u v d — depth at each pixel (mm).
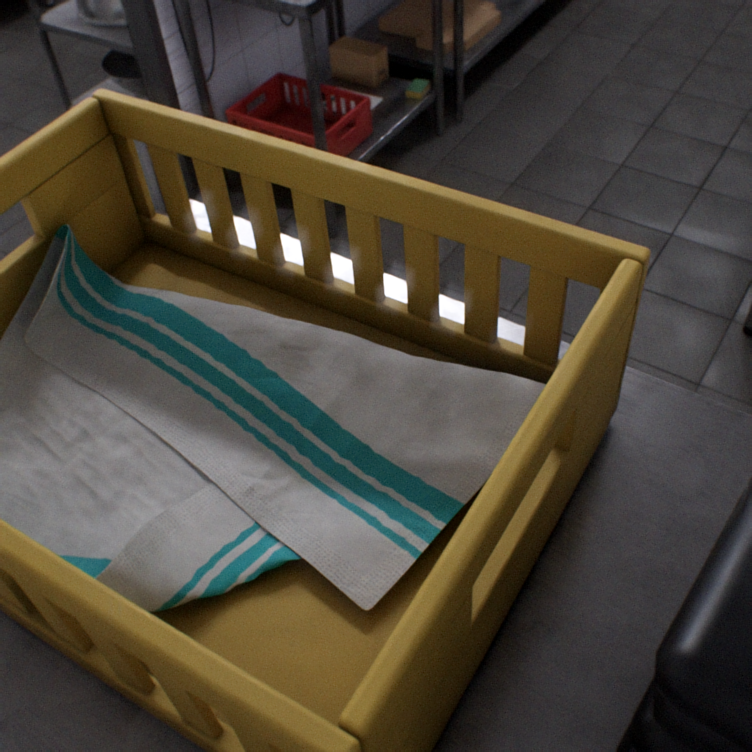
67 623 399
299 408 545
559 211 2956
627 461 521
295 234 2965
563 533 490
